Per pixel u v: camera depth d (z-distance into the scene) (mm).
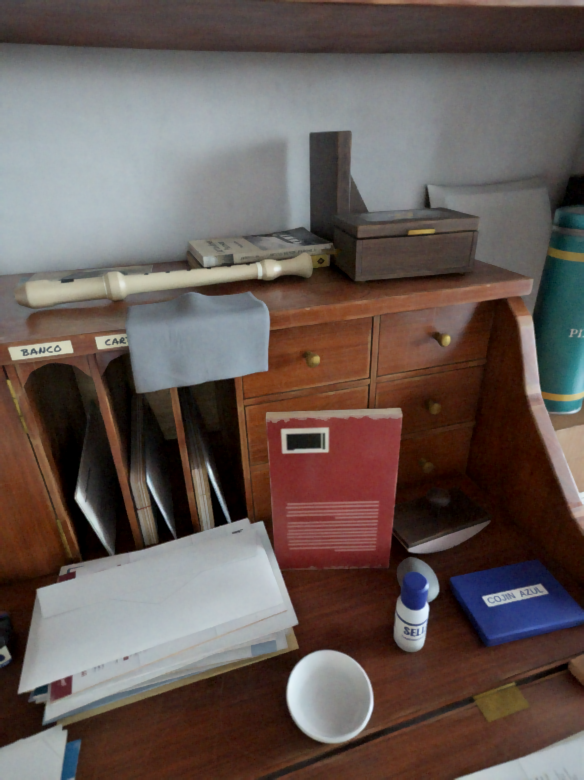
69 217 652
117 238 680
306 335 526
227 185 692
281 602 484
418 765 391
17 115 589
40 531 537
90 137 619
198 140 656
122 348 451
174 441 808
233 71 634
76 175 633
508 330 574
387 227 531
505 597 504
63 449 577
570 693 437
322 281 576
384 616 506
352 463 488
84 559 586
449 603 518
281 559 552
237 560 526
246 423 555
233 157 678
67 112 602
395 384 595
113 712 432
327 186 630
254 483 599
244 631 461
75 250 672
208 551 538
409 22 494
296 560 553
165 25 475
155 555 544
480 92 743
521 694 436
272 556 540
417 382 604
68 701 413
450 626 494
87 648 444
